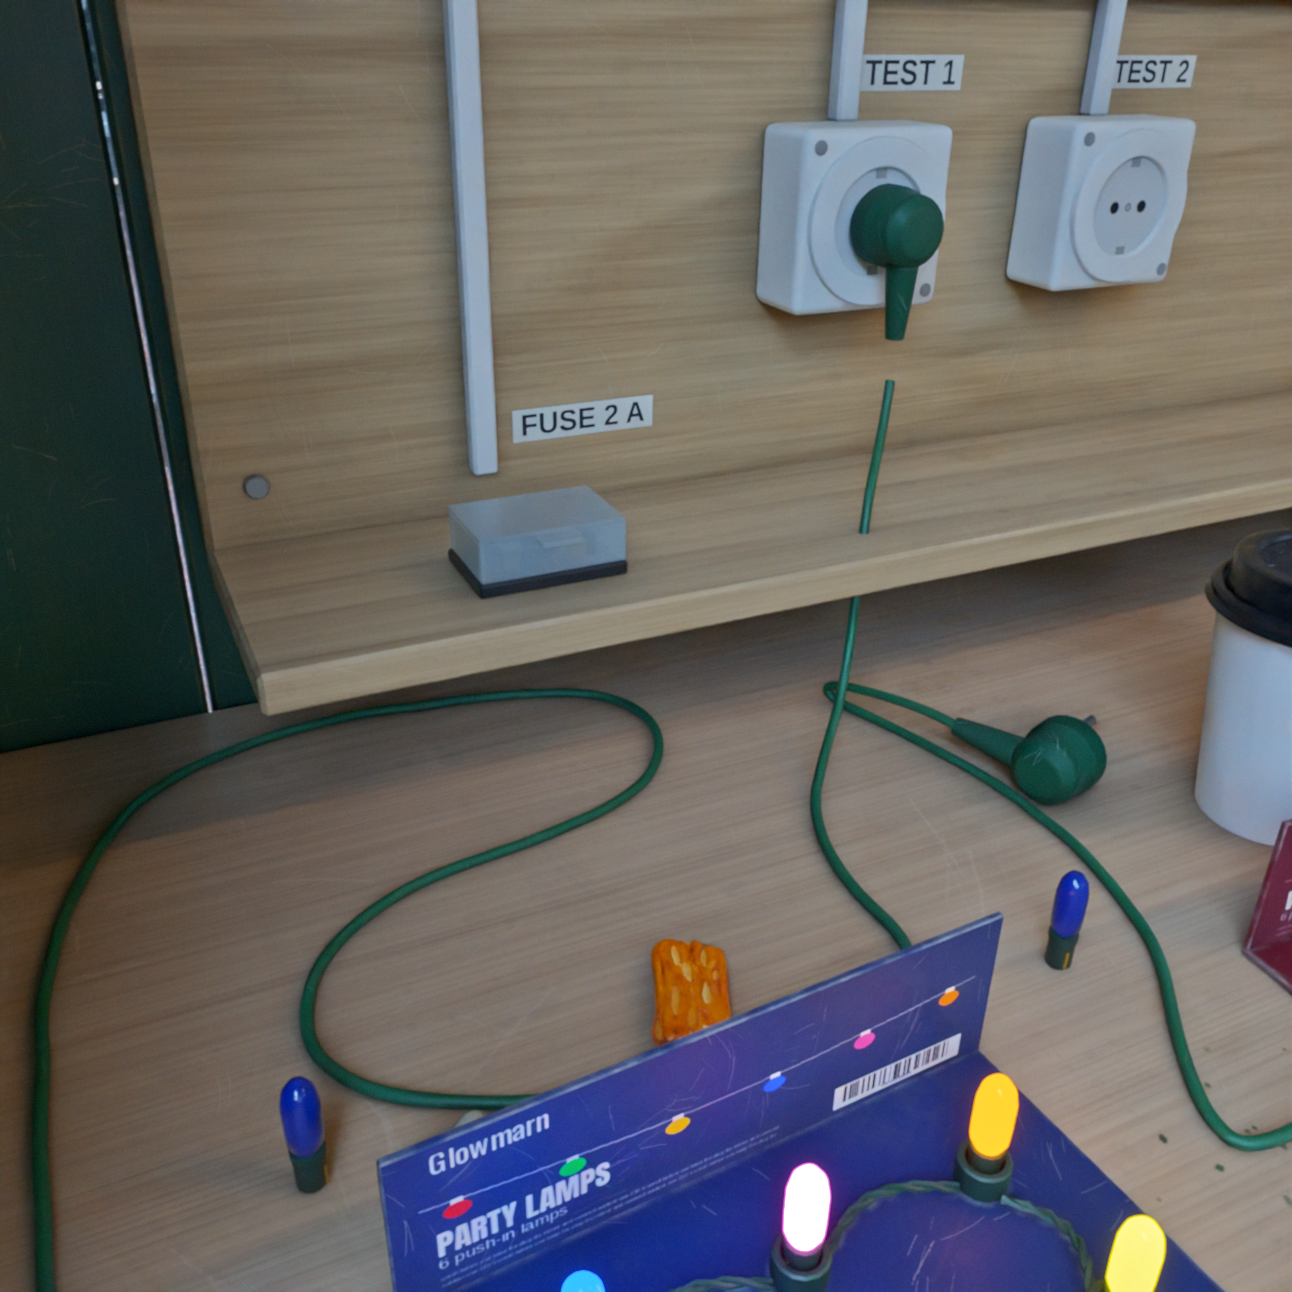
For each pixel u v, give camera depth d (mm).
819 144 550
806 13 565
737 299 613
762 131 580
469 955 467
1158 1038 434
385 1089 403
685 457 639
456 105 506
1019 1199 367
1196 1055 428
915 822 549
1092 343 729
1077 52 637
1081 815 555
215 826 538
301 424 545
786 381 646
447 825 541
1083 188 621
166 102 470
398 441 568
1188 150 645
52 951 459
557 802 558
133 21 454
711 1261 351
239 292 510
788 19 562
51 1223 358
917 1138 390
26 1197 369
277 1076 413
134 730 608
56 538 560
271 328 522
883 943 477
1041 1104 407
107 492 561
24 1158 382
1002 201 657
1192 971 465
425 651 473
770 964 465
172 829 535
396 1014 439
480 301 545
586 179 554
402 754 592
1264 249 757
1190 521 637
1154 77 665
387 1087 403
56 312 520
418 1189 317
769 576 535
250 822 541
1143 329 742
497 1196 334
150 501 571
